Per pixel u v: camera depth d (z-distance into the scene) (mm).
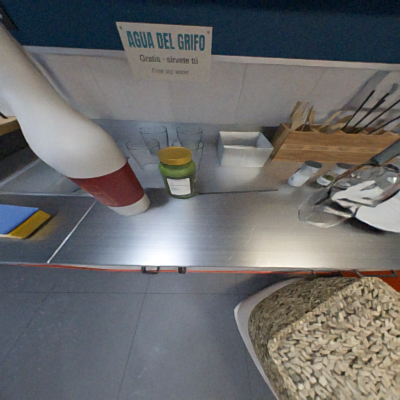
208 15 277
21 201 296
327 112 437
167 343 733
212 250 235
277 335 434
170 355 704
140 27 289
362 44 309
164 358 696
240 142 469
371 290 509
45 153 134
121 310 821
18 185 360
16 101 108
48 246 230
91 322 780
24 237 235
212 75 360
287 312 510
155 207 297
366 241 257
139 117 457
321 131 427
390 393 330
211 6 268
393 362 364
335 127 340
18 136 443
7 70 95
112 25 290
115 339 737
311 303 513
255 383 652
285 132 384
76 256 220
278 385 437
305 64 337
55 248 228
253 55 327
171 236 250
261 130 481
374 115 443
